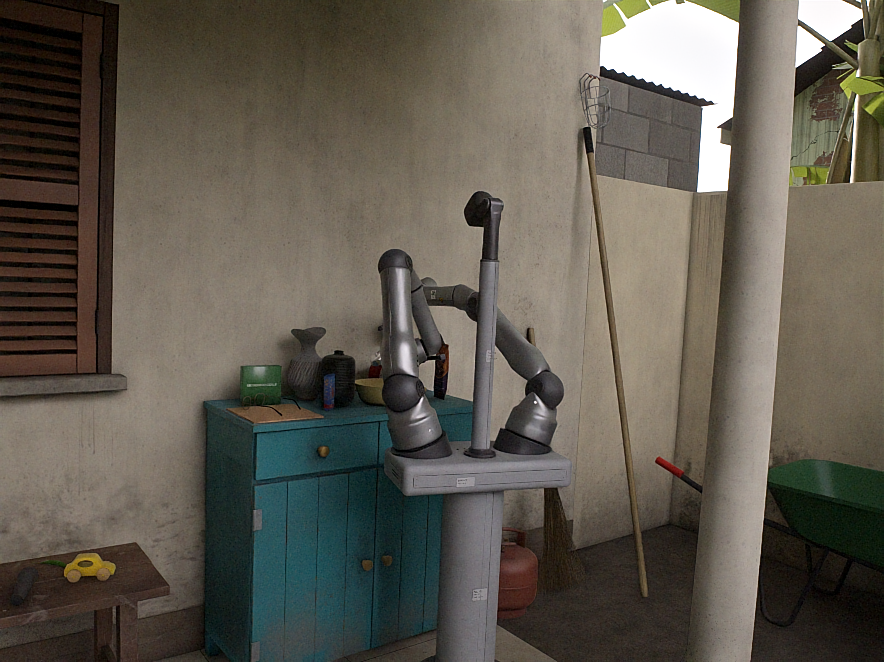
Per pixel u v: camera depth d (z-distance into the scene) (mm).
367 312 2736
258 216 2449
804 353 3390
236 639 2200
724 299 1775
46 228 2085
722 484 1774
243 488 2133
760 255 1714
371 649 2520
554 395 2074
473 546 1986
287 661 2184
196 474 2400
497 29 2980
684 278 3880
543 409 2067
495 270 1963
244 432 2121
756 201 1709
